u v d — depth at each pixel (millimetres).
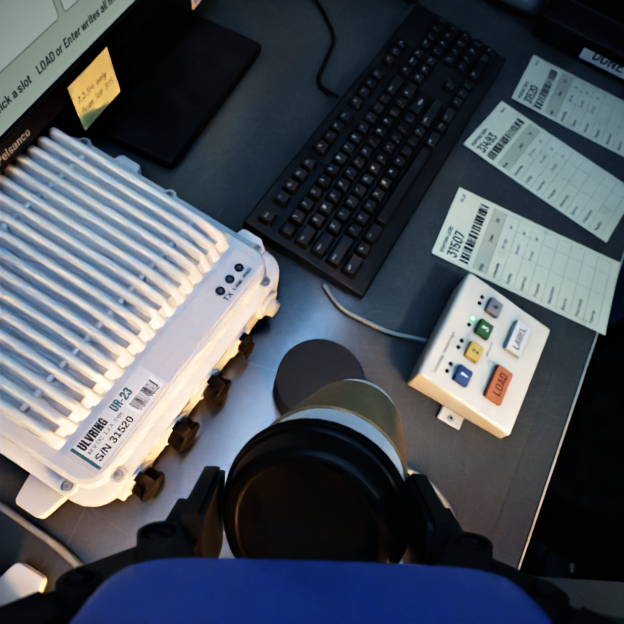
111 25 491
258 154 609
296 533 176
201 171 587
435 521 158
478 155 666
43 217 448
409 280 574
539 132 700
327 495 170
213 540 174
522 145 685
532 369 529
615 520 900
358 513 169
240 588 110
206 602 105
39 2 406
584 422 966
